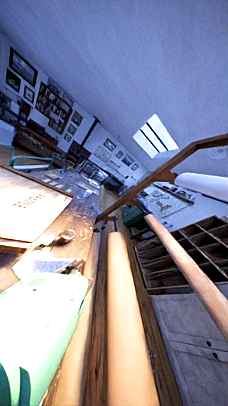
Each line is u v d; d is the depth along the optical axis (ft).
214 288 0.760
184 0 1.922
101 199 11.337
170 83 3.350
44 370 0.188
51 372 0.203
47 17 4.287
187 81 2.996
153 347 3.184
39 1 3.893
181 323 3.385
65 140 14.554
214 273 4.482
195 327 3.127
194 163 6.586
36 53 7.766
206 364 2.634
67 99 11.528
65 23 3.974
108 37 3.382
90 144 15.084
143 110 5.379
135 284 4.730
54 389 0.712
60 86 10.691
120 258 1.640
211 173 6.305
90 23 3.370
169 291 5.310
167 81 3.357
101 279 3.927
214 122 3.508
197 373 2.646
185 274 0.912
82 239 1.971
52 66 7.902
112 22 2.956
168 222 8.045
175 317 3.573
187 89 3.178
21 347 0.195
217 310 0.663
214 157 4.321
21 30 6.402
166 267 6.088
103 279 3.976
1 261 1.059
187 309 3.485
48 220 1.463
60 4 3.475
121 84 4.813
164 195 10.657
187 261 0.968
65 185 3.897
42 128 12.816
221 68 2.348
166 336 3.432
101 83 5.734
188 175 1.630
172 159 1.822
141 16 2.466
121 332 0.926
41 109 11.626
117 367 0.777
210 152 4.261
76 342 1.284
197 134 4.423
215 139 1.283
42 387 0.182
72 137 14.319
